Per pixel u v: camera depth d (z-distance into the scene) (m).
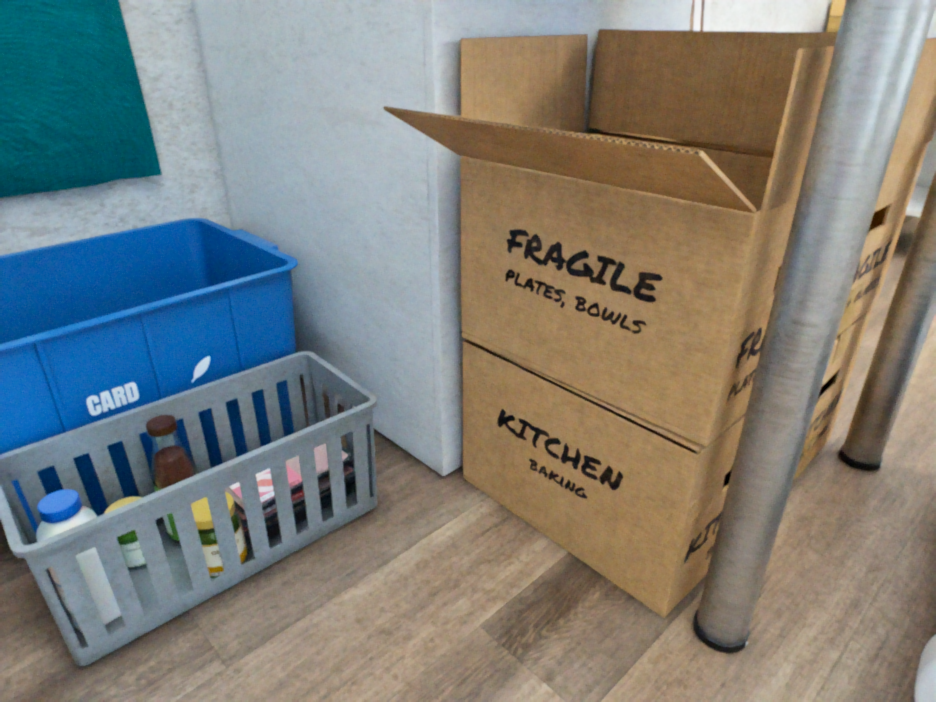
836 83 0.499
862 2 0.469
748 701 0.720
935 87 0.827
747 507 0.680
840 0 3.087
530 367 0.853
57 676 0.748
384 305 1.027
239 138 1.209
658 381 0.711
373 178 0.938
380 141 0.897
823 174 0.524
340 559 0.909
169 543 0.932
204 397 0.948
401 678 0.745
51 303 1.142
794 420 0.620
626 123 0.935
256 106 1.122
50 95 1.036
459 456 1.078
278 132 1.095
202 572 0.820
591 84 0.990
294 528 0.900
